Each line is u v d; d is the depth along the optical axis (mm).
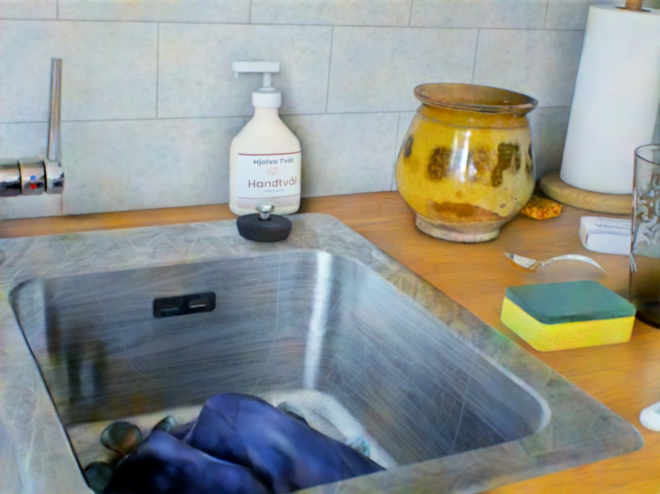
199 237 927
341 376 936
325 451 770
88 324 839
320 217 1016
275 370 946
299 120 1049
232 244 916
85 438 859
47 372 828
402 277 871
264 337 929
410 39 1078
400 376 840
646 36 1076
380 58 1069
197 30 958
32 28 883
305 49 1021
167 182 1001
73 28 900
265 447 771
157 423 854
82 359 845
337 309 930
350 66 1055
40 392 623
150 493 681
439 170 939
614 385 707
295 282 927
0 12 865
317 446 770
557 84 1204
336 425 921
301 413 898
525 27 1148
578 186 1156
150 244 898
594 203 1126
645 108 1111
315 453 763
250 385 937
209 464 669
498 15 1123
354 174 1108
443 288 861
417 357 814
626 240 985
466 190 934
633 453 617
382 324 865
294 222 994
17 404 607
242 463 772
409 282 861
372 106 1086
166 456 667
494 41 1134
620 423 645
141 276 849
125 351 863
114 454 844
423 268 905
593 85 1115
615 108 1107
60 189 823
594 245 990
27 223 932
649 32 1075
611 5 1148
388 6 1050
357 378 909
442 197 943
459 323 784
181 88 971
